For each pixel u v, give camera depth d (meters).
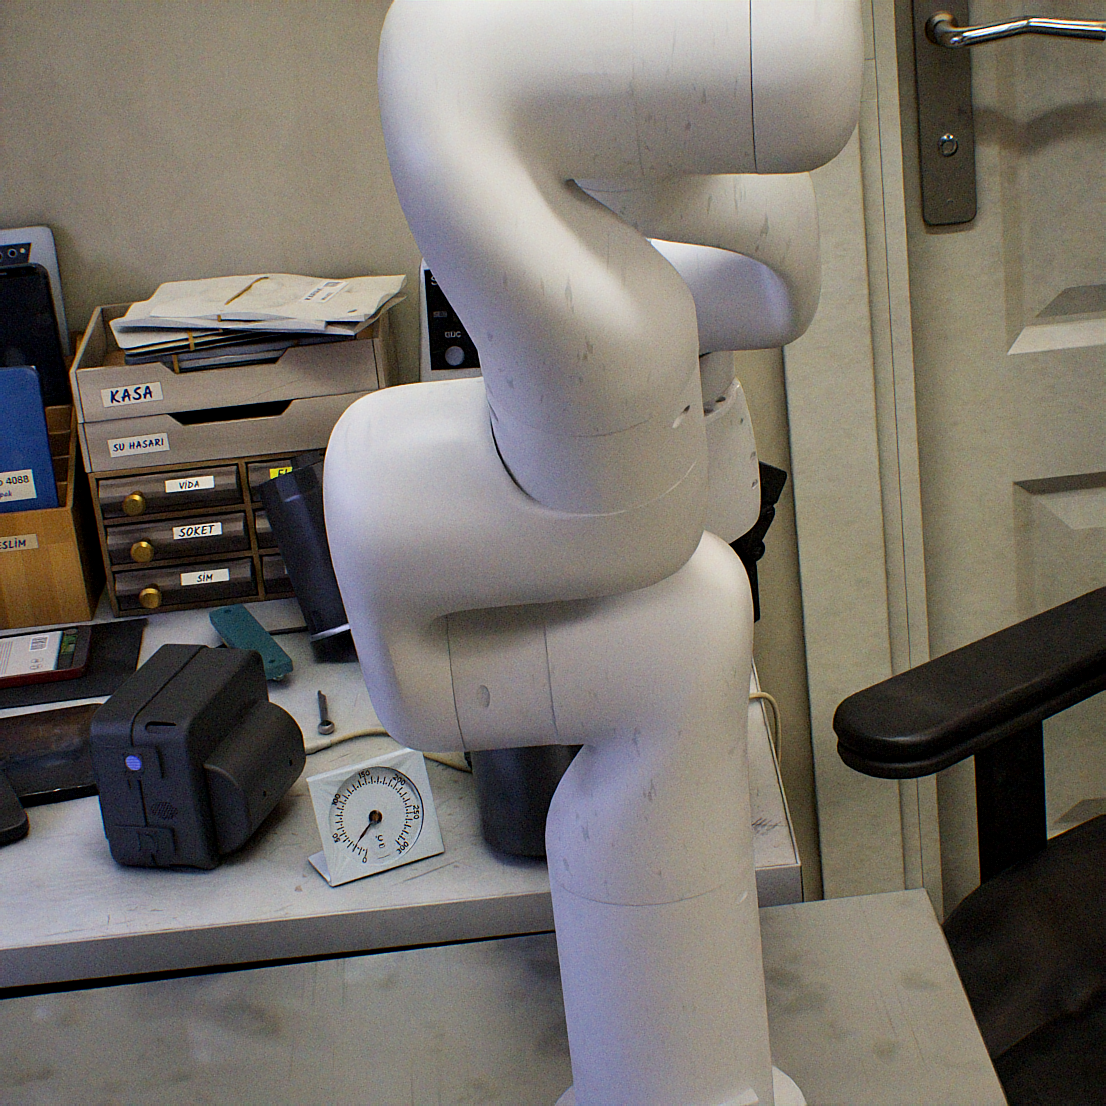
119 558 1.907
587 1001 1.217
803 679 2.145
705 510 1.091
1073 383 2.116
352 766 1.518
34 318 1.938
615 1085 1.225
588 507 1.039
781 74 0.928
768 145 0.945
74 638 1.872
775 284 1.263
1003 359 2.107
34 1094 1.374
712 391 1.410
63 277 2.002
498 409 1.021
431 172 0.938
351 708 1.740
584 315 0.960
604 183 1.140
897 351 2.039
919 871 2.210
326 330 1.826
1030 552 2.180
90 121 1.958
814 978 1.400
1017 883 1.854
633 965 1.194
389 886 1.514
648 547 1.064
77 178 1.974
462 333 1.907
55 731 1.732
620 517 1.044
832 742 2.150
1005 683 1.835
